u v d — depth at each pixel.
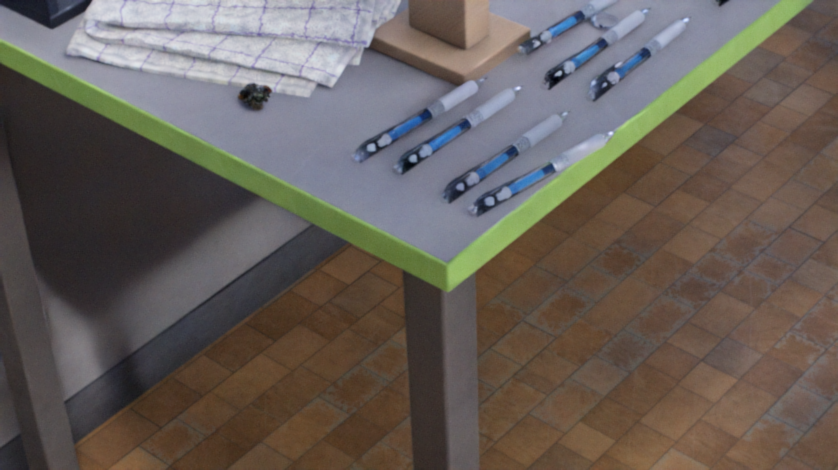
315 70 1.392
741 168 2.518
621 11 1.466
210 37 1.429
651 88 1.377
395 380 2.206
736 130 2.590
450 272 1.227
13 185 1.755
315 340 2.270
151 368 2.196
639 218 2.439
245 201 2.218
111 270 2.074
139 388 2.193
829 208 2.440
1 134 1.716
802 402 2.148
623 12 1.465
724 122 2.607
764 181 2.493
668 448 2.097
